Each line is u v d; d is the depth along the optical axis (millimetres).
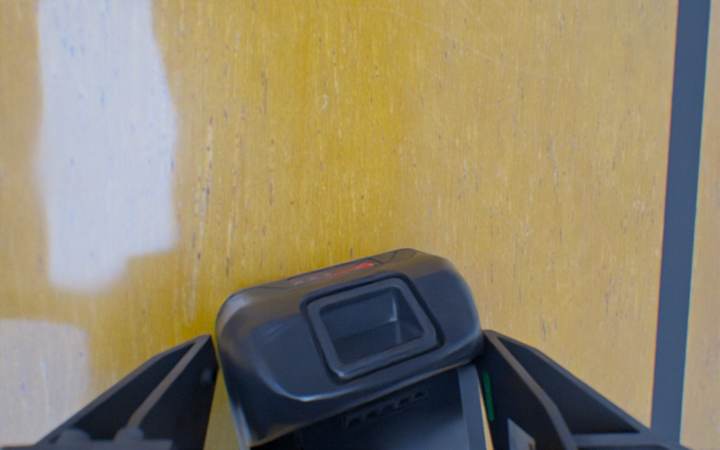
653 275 238
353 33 157
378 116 163
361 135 161
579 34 203
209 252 142
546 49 195
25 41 118
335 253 160
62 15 121
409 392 103
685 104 239
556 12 196
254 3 142
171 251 137
